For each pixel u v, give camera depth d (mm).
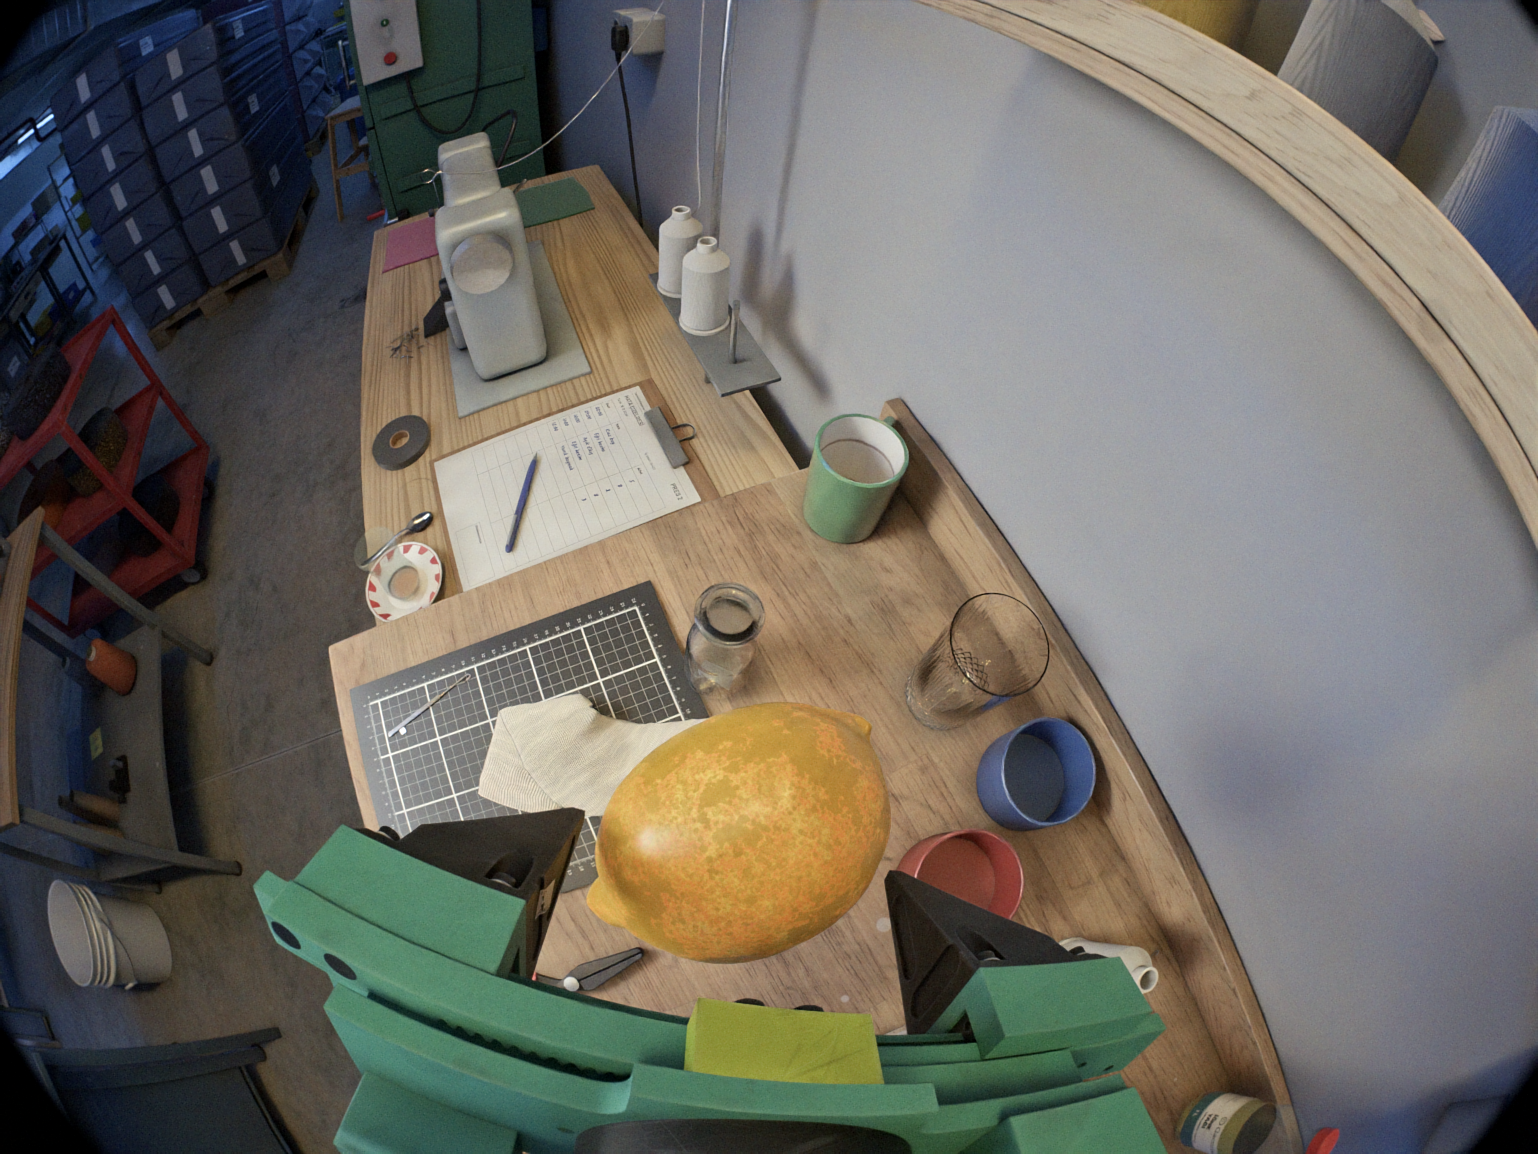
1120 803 413
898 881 154
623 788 154
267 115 1556
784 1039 66
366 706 413
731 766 144
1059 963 101
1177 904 360
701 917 128
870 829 147
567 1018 67
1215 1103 247
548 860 114
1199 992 335
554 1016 67
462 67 1215
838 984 359
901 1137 57
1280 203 113
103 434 799
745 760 145
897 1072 77
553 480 688
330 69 3835
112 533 1010
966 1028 94
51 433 530
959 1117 60
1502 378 61
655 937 134
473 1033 61
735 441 752
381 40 946
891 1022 343
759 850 132
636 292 891
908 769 452
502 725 419
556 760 399
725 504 559
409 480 669
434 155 1430
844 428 517
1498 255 52
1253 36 121
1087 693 425
